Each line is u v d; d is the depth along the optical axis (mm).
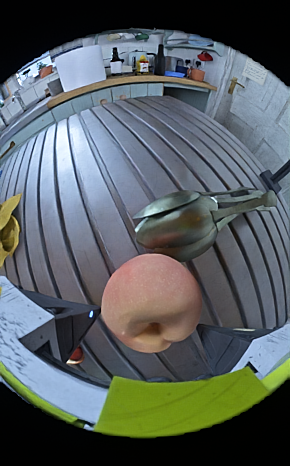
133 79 251
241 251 150
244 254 145
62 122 242
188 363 100
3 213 132
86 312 61
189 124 219
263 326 110
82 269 135
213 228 129
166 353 107
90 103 322
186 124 218
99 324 119
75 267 144
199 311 63
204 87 319
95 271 135
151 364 101
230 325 113
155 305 55
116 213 153
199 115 243
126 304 59
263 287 125
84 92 239
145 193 161
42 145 214
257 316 112
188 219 114
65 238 151
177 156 195
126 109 243
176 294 59
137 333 60
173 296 58
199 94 451
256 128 346
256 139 399
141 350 57
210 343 55
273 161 378
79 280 137
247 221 159
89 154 184
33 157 197
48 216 153
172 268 73
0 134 235
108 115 231
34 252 138
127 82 261
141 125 210
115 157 180
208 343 57
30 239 143
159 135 202
